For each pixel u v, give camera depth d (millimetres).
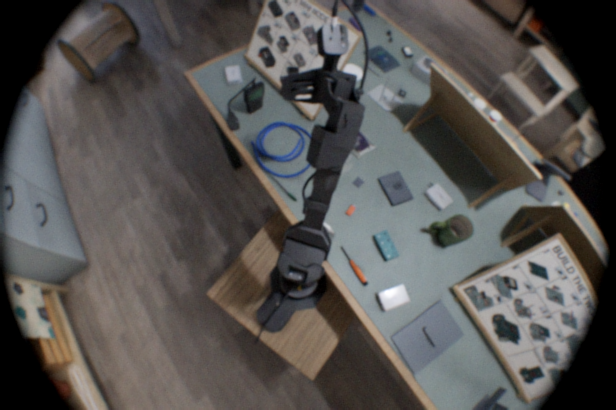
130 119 1859
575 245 671
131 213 1609
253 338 1391
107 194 1647
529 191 908
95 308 1401
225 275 977
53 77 2025
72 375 1161
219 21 2269
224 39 2178
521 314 654
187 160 1751
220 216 1622
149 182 1686
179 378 1303
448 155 959
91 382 1161
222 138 1412
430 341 725
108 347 1333
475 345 733
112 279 1464
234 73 1030
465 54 2239
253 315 932
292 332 917
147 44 2151
